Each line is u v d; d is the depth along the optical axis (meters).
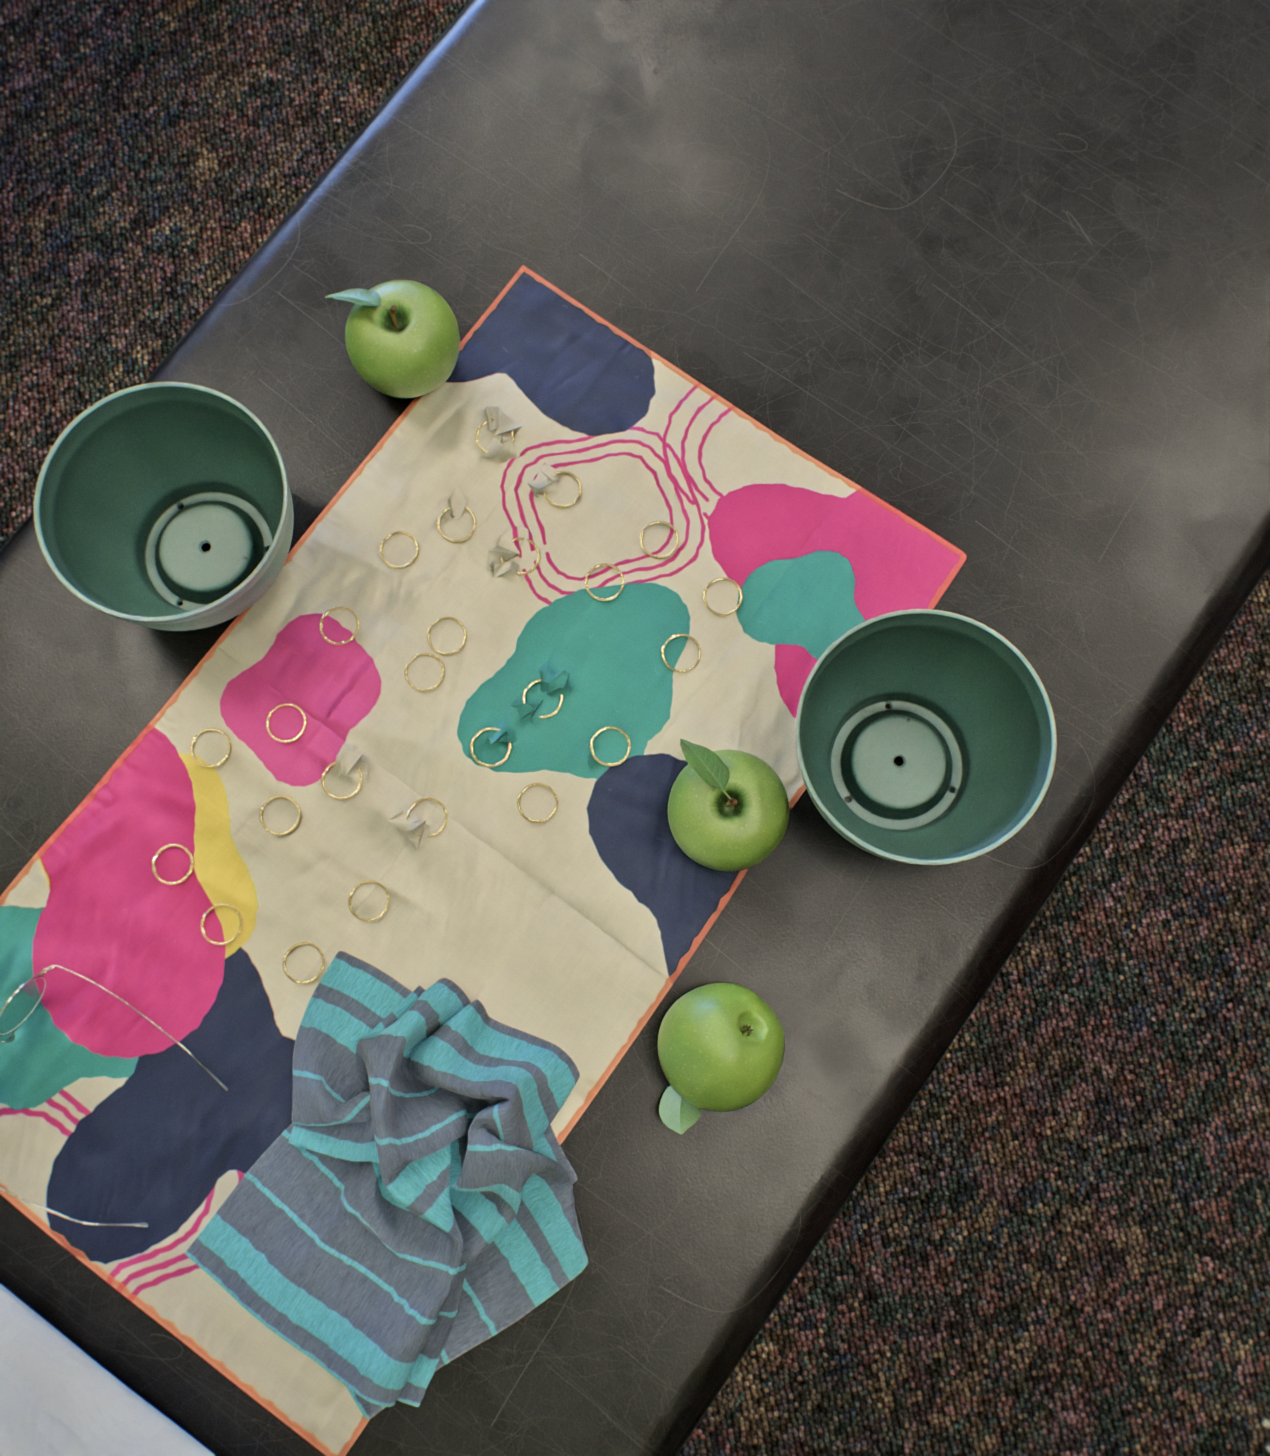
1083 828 0.991
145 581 1.000
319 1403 0.906
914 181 1.079
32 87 1.952
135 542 1.003
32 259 1.900
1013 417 1.041
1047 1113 1.678
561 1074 0.939
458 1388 0.908
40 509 0.915
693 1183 0.934
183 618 0.902
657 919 0.967
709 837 0.911
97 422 0.938
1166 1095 1.682
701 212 1.074
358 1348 0.903
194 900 0.969
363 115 1.943
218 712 0.996
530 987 0.958
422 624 1.009
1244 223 1.072
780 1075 0.948
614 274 1.064
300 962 0.961
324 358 1.051
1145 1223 1.653
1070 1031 1.697
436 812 0.982
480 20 1.111
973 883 0.975
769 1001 0.957
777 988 0.959
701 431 1.038
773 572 1.016
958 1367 1.622
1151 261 1.066
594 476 1.031
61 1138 0.938
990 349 1.052
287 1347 0.912
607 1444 0.904
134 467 0.987
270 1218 0.927
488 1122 0.895
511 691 0.999
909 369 1.048
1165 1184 1.662
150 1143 0.937
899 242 1.069
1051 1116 1.678
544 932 0.965
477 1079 0.914
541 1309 0.918
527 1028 0.952
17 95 1.949
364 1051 0.916
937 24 1.106
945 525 1.024
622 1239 0.927
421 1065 0.925
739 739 0.992
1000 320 1.056
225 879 0.972
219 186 1.922
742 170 1.081
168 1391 0.908
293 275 1.066
